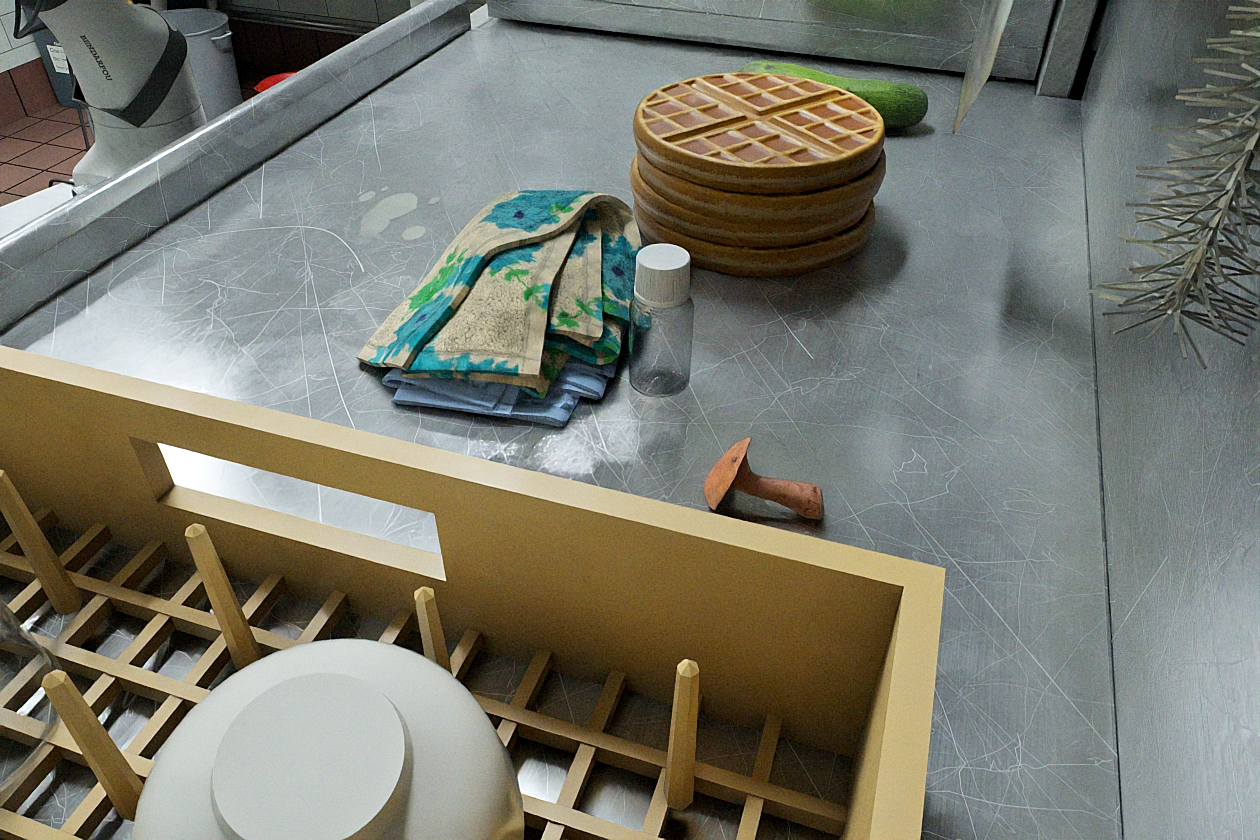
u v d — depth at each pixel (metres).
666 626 0.347
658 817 0.327
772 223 0.612
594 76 0.929
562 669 0.386
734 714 0.367
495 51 0.985
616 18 1.017
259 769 0.245
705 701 0.368
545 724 0.354
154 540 0.427
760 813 0.328
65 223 0.613
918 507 0.464
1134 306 0.497
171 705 0.361
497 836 0.268
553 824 0.325
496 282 0.528
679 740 0.305
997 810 0.343
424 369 0.512
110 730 0.367
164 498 0.410
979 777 0.353
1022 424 0.514
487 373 0.509
